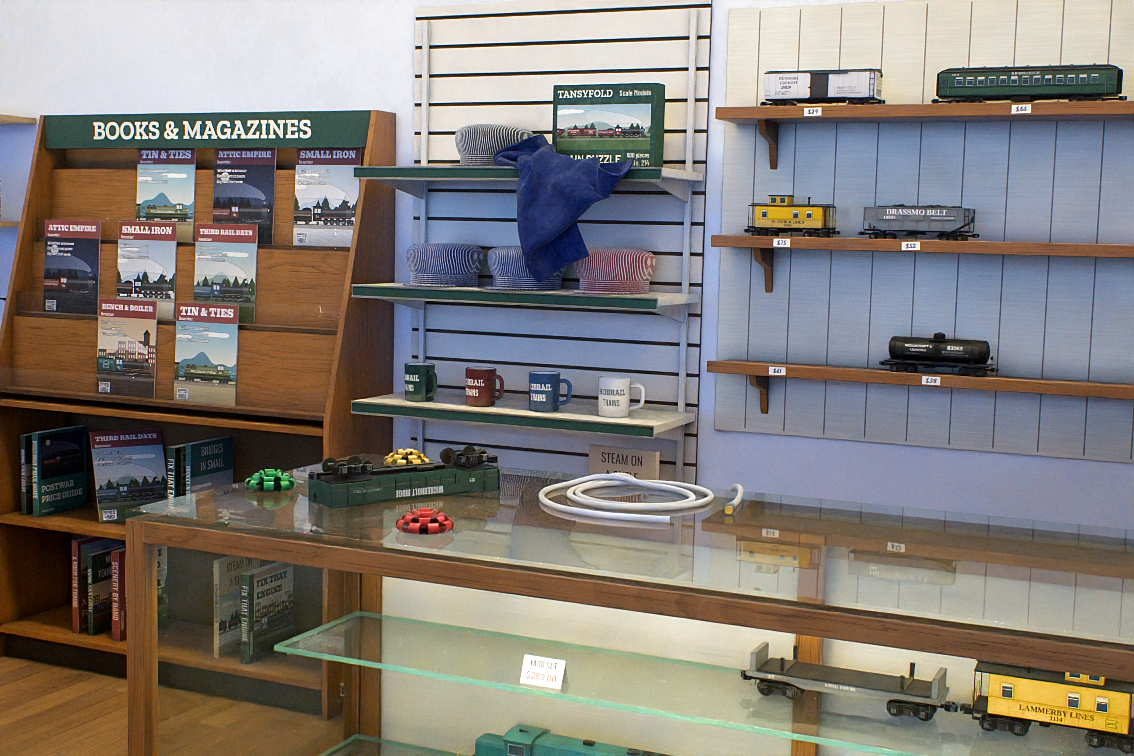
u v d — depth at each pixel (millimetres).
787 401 3565
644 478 3572
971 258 3351
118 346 4130
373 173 3654
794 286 3532
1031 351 3313
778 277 3547
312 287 3941
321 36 4048
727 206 3585
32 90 4505
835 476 3543
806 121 3425
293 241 4043
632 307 3391
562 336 3810
